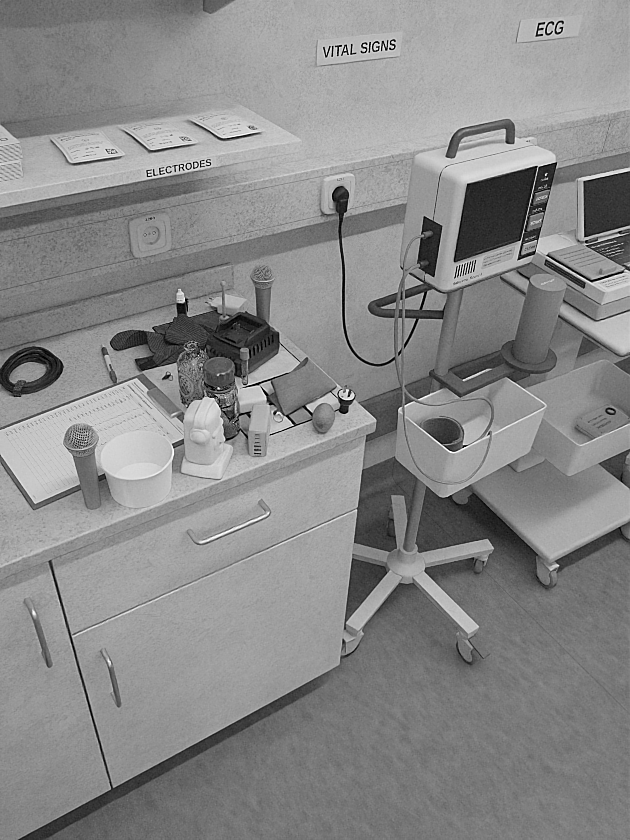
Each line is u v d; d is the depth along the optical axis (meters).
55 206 1.427
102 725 1.472
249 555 1.427
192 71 1.427
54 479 1.226
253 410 1.296
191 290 1.684
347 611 2.146
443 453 1.560
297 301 1.901
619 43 2.021
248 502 1.338
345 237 1.870
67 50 1.286
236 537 1.374
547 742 1.862
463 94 1.823
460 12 1.685
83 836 1.642
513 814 1.721
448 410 1.766
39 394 1.405
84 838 1.639
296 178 1.618
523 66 1.878
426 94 1.762
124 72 1.360
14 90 1.276
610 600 2.215
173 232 1.527
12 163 1.090
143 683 1.469
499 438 1.622
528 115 1.984
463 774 1.790
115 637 1.342
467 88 1.819
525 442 1.715
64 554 1.146
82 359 1.498
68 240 1.413
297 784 1.755
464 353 2.417
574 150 2.068
